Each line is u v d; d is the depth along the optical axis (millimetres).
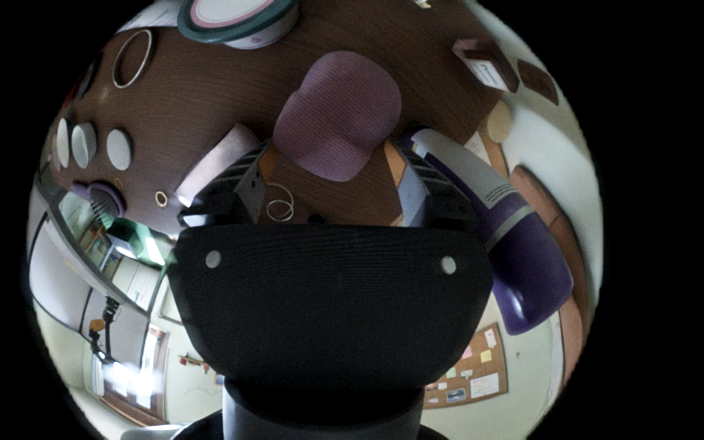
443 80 70
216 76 73
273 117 111
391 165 96
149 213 170
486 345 557
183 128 101
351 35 56
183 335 1612
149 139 96
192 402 1076
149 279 1636
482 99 68
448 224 55
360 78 54
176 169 132
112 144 71
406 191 79
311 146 84
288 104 74
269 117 110
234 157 99
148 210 165
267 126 116
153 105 71
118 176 111
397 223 1331
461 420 368
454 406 493
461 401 477
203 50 50
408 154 87
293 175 155
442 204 55
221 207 62
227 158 98
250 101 97
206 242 50
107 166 92
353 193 173
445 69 61
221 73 72
